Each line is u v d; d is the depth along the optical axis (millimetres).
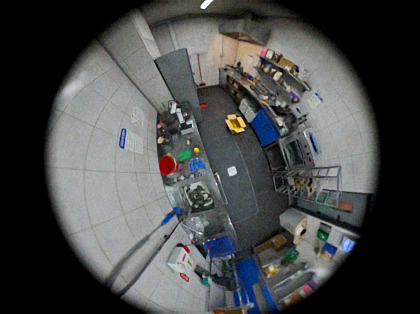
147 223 317
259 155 1825
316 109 370
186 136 1008
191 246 553
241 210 1578
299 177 757
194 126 1033
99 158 139
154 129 901
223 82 1951
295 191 886
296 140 703
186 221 744
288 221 1005
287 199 1511
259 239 1288
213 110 2122
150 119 810
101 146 156
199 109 1528
